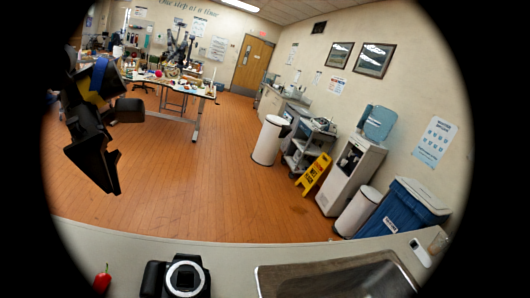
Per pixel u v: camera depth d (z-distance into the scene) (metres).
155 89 4.313
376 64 2.076
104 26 7.601
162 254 0.349
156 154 2.082
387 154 1.795
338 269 0.442
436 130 1.315
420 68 1.504
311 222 1.900
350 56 2.584
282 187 2.332
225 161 2.452
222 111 4.352
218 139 2.966
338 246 0.524
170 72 2.448
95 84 0.237
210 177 2.053
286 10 4.153
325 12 3.380
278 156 3.118
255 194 2.042
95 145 0.220
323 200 2.100
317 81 3.384
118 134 2.150
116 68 0.264
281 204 2.025
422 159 1.412
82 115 0.225
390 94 1.854
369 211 1.602
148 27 5.084
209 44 5.798
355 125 2.321
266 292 0.344
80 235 0.297
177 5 4.972
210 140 2.846
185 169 2.028
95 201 1.237
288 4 3.687
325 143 2.862
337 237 1.795
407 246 0.598
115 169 0.271
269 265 0.406
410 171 1.510
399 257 0.533
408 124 1.604
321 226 1.886
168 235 1.264
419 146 1.460
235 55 6.142
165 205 1.500
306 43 4.074
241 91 6.805
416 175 1.443
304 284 0.428
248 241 1.460
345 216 1.794
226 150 2.728
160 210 1.435
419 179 1.407
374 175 1.907
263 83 5.023
